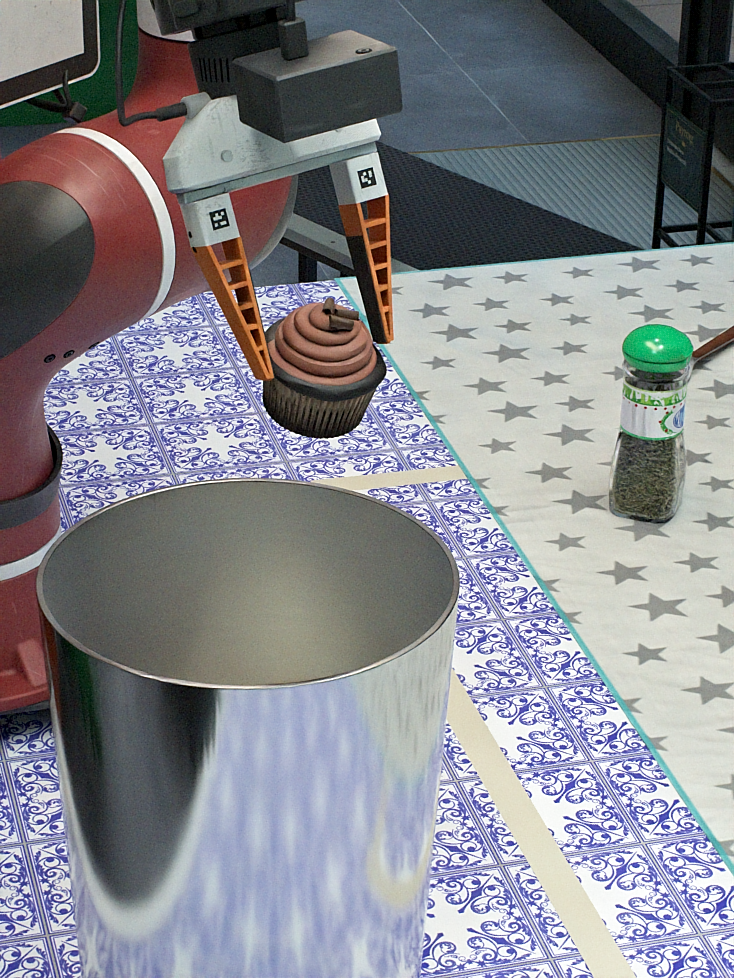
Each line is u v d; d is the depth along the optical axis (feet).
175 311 7.732
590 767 5.481
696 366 7.414
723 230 15.584
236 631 4.724
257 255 5.437
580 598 6.148
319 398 3.974
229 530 4.631
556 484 6.703
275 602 4.698
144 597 4.616
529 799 5.364
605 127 17.360
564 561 6.317
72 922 4.951
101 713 4.060
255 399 7.164
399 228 11.996
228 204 3.909
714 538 6.441
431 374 7.331
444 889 5.070
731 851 5.199
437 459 6.836
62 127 17.170
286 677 4.764
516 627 6.023
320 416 4.017
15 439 5.235
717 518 6.541
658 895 5.064
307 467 6.779
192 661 4.727
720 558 6.345
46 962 4.837
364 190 4.013
